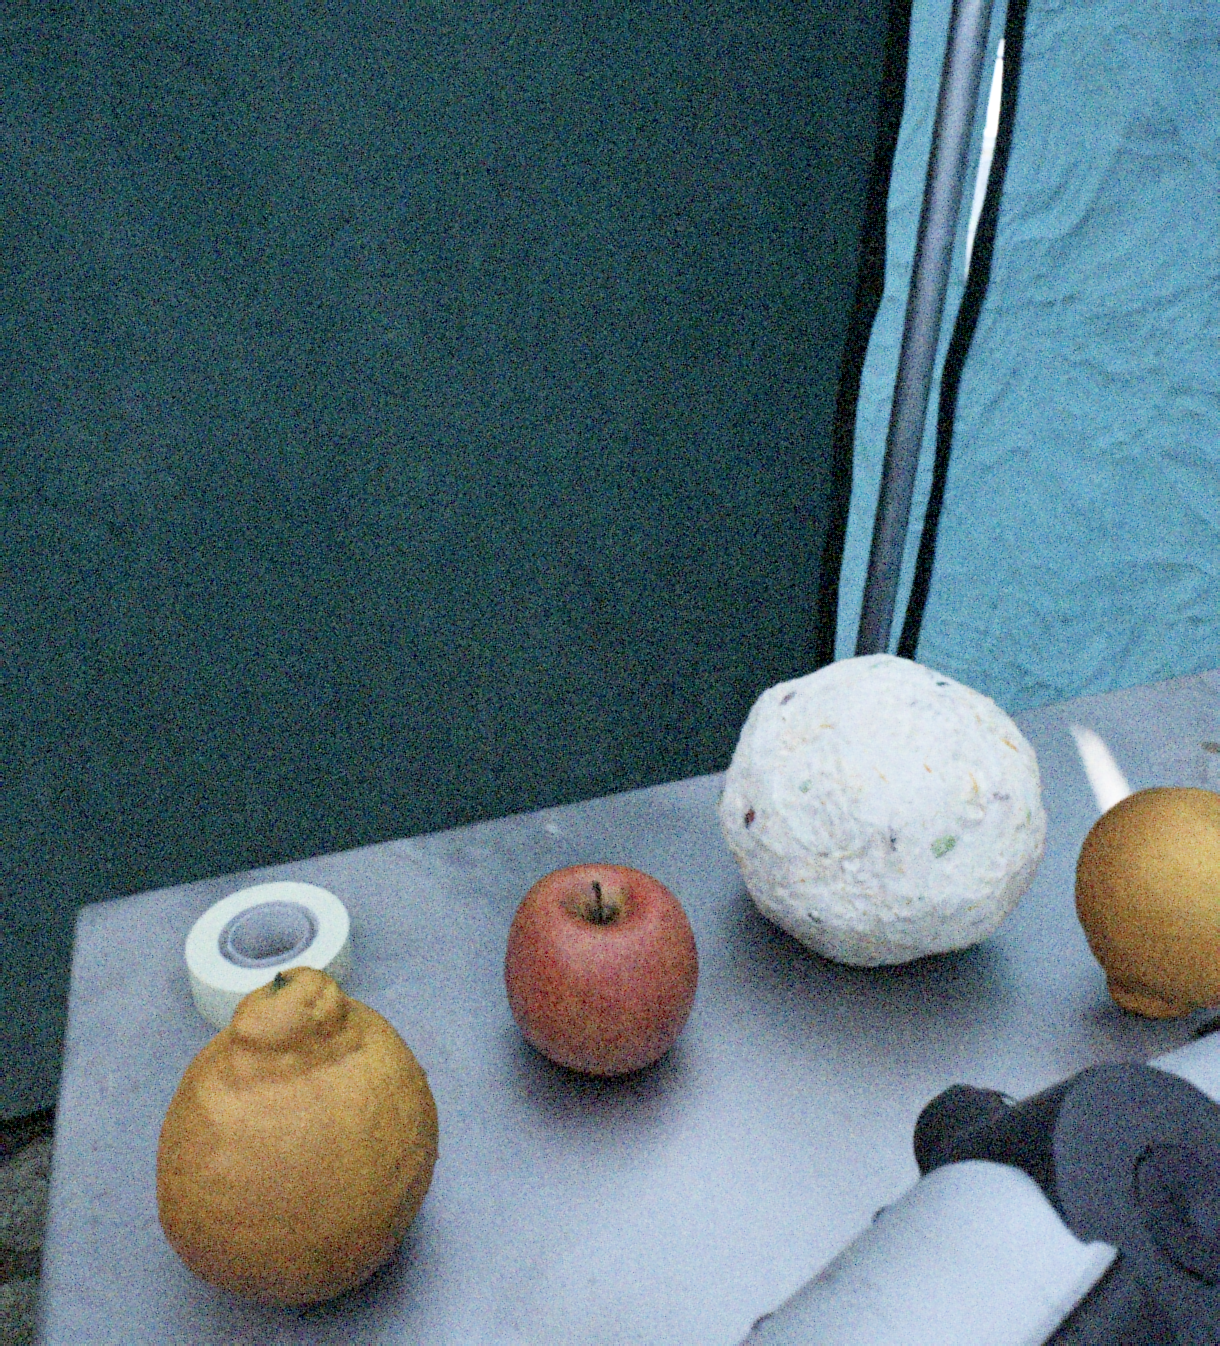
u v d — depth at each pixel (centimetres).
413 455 104.5
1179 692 57.1
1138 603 99.1
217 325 93.2
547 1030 30.1
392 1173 24.0
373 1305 25.4
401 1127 24.6
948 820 32.0
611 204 102.7
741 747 37.0
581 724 125.1
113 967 35.9
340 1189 23.1
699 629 127.9
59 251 86.3
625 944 29.9
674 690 128.6
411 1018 34.0
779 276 111.9
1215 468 90.3
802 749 34.1
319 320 95.2
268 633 106.3
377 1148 23.8
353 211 92.7
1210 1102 8.8
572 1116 30.6
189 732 106.8
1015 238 108.2
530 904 31.7
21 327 88.3
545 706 122.6
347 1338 24.6
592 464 114.3
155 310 90.3
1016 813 32.5
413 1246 26.8
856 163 111.0
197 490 98.5
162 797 109.1
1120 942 31.9
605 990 29.4
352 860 41.7
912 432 118.5
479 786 122.8
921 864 31.9
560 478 112.7
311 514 102.3
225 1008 32.8
